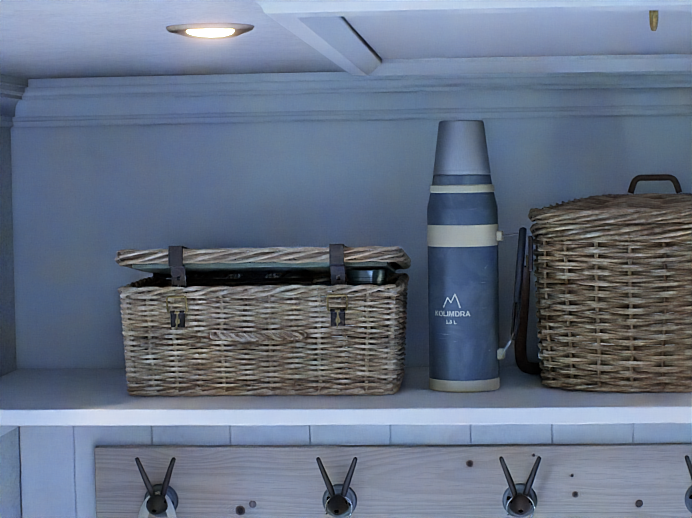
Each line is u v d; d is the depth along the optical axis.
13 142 2.801
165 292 2.446
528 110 2.729
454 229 2.432
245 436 2.795
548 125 2.732
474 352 2.441
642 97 2.706
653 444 2.730
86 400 2.423
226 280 2.656
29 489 2.829
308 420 2.308
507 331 2.755
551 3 1.456
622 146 2.725
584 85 2.698
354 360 2.428
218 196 2.779
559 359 2.458
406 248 2.760
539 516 2.742
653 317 2.390
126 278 2.799
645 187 2.725
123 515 2.795
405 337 2.649
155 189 2.787
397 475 2.756
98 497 2.796
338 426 2.783
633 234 2.380
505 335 2.756
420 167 2.751
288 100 2.749
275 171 2.770
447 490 2.751
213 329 2.443
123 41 2.006
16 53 2.170
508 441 2.763
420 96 2.731
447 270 2.440
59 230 2.803
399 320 2.473
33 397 2.462
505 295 2.752
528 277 2.516
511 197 2.743
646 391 2.405
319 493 2.767
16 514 2.805
